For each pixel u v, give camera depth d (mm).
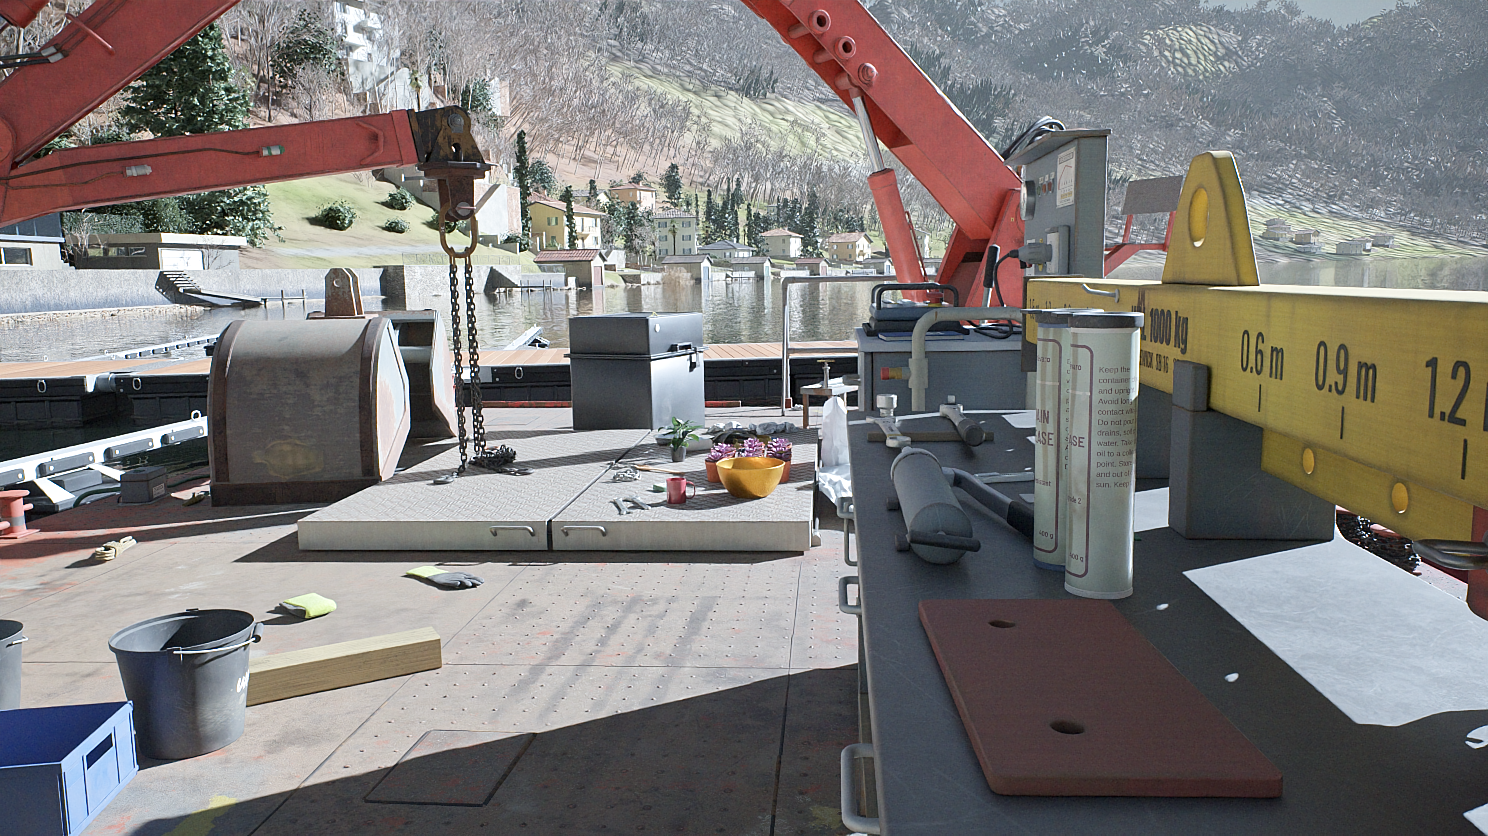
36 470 6663
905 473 1179
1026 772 560
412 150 4838
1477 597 672
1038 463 972
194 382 12486
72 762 2095
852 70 5822
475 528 4155
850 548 4130
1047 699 653
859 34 5817
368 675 2861
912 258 6221
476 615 3407
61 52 4179
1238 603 868
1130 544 886
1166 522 1141
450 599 3583
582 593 3618
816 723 2547
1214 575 946
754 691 2747
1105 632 770
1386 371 721
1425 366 675
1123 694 659
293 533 4564
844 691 2736
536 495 4604
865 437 1751
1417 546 652
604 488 4724
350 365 5188
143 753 2458
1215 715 627
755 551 4113
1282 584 917
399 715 2648
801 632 3186
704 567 3904
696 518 4114
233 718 2505
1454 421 643
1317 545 1040
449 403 6997
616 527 4105
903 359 2253
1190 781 554
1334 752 606
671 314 7027
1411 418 691
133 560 4188
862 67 5830
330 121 4675
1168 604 868
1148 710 635
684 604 3475
